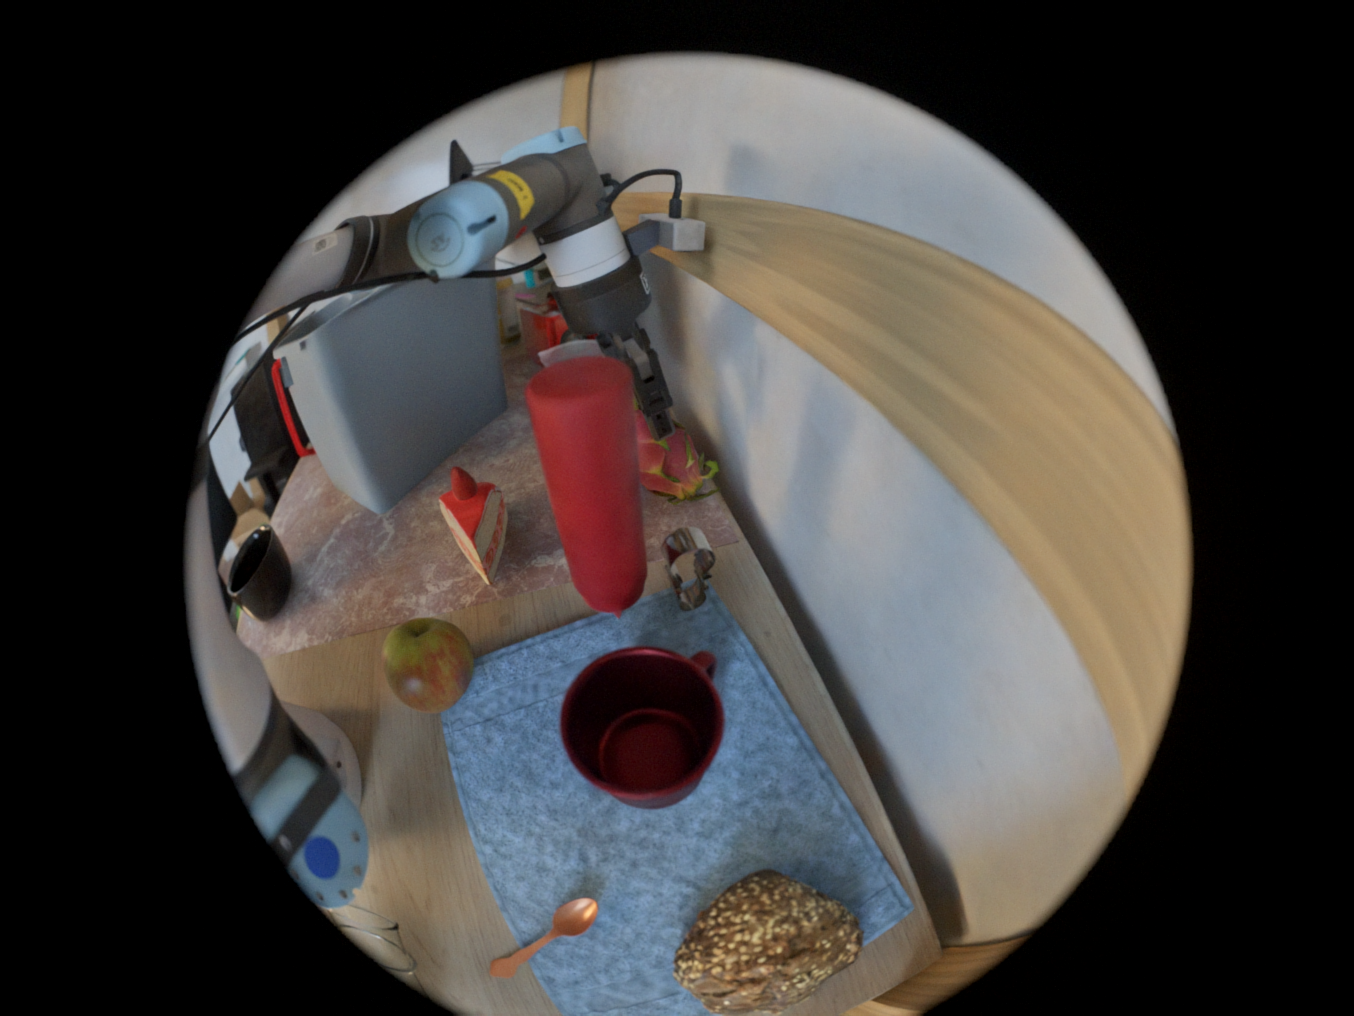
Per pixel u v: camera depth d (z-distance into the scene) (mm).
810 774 276
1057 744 142
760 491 457
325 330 251
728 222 260
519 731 294
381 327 320
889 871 222
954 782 228
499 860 227
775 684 324
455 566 397
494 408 563
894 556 267
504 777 269
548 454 212
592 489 225
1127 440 66
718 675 329
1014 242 100
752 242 242
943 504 212
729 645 346
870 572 298
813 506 357
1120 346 70
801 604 423
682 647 345
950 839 228
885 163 140
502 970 166
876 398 187
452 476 340
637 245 279
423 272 194
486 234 157
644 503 455
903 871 223
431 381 430
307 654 318
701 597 368
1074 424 88
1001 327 104
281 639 322
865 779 274
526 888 216
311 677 302
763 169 248
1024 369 102
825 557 358
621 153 594
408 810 242
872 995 150
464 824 244
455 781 262
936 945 170
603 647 343
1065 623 107
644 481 438
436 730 290
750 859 238
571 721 229
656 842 246
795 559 414
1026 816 156
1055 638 147
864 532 295
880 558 283
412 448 449
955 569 213
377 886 188
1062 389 88
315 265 120
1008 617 178
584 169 202
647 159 477
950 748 233
